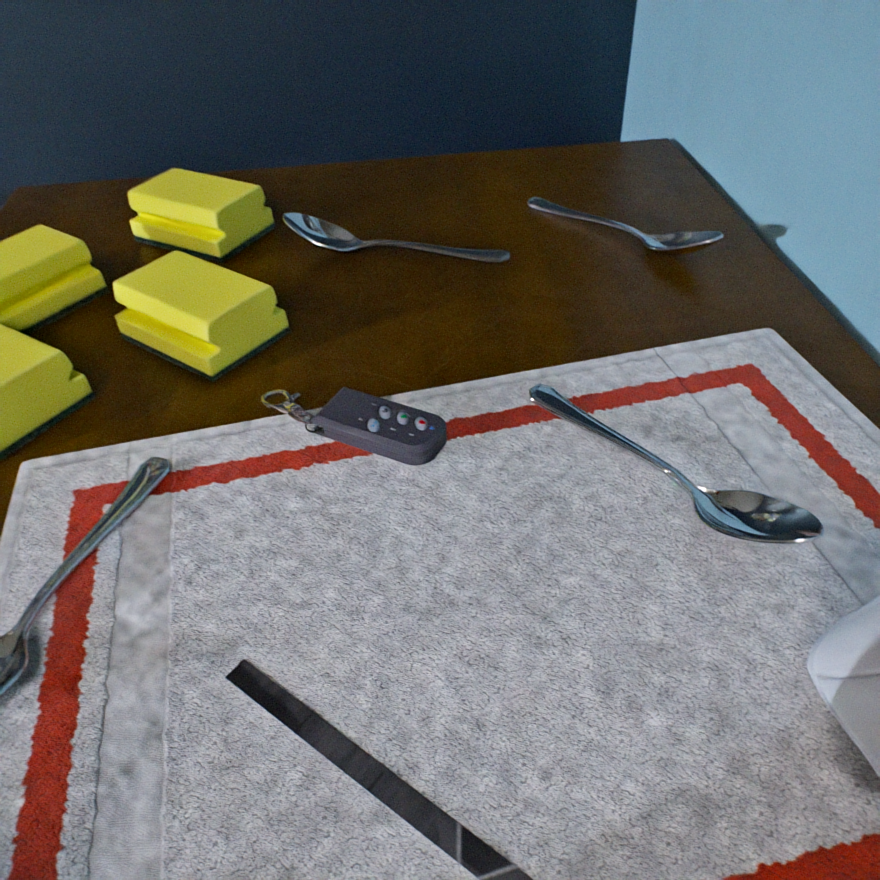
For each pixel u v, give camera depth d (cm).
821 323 51.4
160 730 30.4
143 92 86.2
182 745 29.9
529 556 36.5
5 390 42.6
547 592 34.9
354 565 36.5
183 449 43.3
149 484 40.7
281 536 38.0
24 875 26.5
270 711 30.8
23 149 88.8
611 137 95.4
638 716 30.2
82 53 83.0
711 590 34.7
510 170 73.0
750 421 43.4
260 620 34.3
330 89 88.1
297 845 27.0
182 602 35.2
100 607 35.1
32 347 45.1
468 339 51.4
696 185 68.9
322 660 32.6
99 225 66.9
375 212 67.0
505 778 28.5
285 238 63.8
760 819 27.1
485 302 55.0
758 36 60.3
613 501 39.1
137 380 49.2
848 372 47.2
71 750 29.9
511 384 46.8
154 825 27.7
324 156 93.1
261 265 60.3
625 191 68.5
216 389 48.2
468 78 89.0
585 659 32.2
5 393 42.6
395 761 29.2
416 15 84.1
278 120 89.7
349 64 86.6
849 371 47.3
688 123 75.0
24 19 80.3
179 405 47.1
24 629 33.4
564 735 29.7
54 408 45.6
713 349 48.9
